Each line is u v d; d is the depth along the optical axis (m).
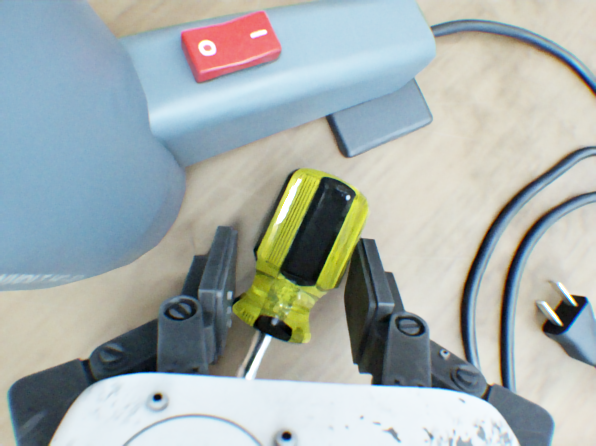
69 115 0.059
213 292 0.119
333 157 0.181
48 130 0.055
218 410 0.079
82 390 0.095
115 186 0.084
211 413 0.078
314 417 0.080
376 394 0.088
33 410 0.087
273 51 0.107
